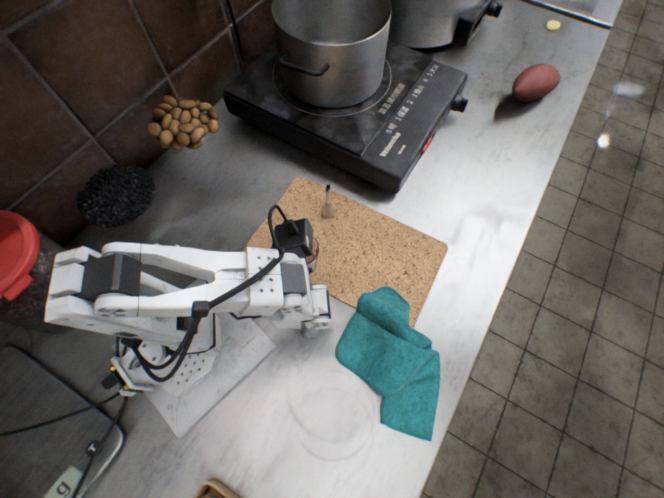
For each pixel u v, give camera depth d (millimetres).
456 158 641
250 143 646
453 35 742
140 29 495
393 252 552
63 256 251
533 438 1193
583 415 1227
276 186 606
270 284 296
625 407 1242
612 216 1588
